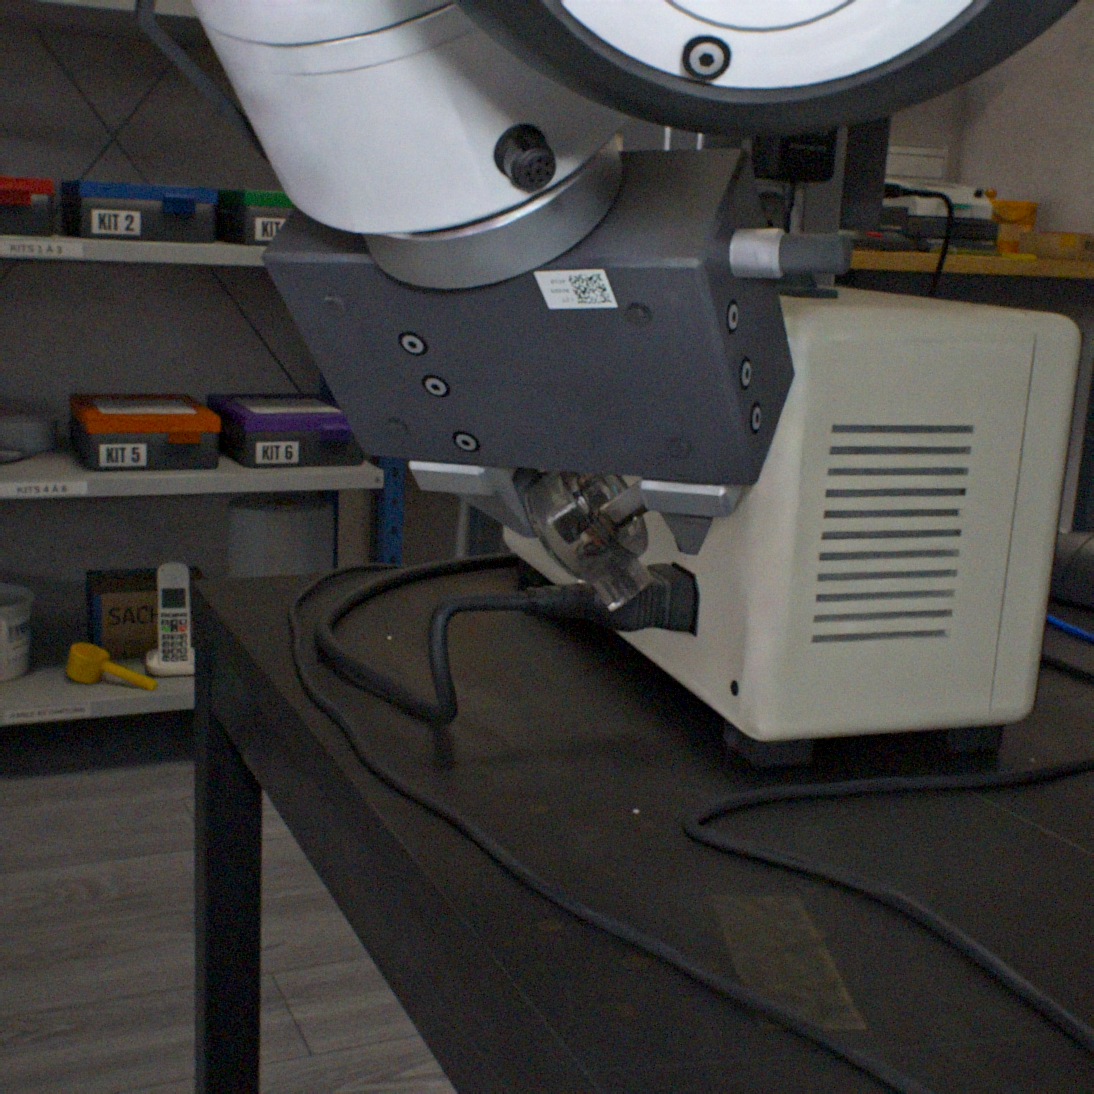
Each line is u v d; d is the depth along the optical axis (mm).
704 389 346
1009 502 512
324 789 519
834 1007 362
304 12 270
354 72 278
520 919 398
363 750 507
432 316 360
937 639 516
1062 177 3062
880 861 448
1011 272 2629
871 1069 332
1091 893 433
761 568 493
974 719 530
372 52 274
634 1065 332
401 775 495
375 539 2840
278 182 2726
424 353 371
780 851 441
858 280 2542
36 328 2607
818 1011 360
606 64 181
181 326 2711
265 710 598
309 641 642
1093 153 2981
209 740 727
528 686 597
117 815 2233
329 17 270
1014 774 516
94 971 1782
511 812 470
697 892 420
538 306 344
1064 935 406
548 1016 351
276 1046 1644
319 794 537
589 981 368
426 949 433
